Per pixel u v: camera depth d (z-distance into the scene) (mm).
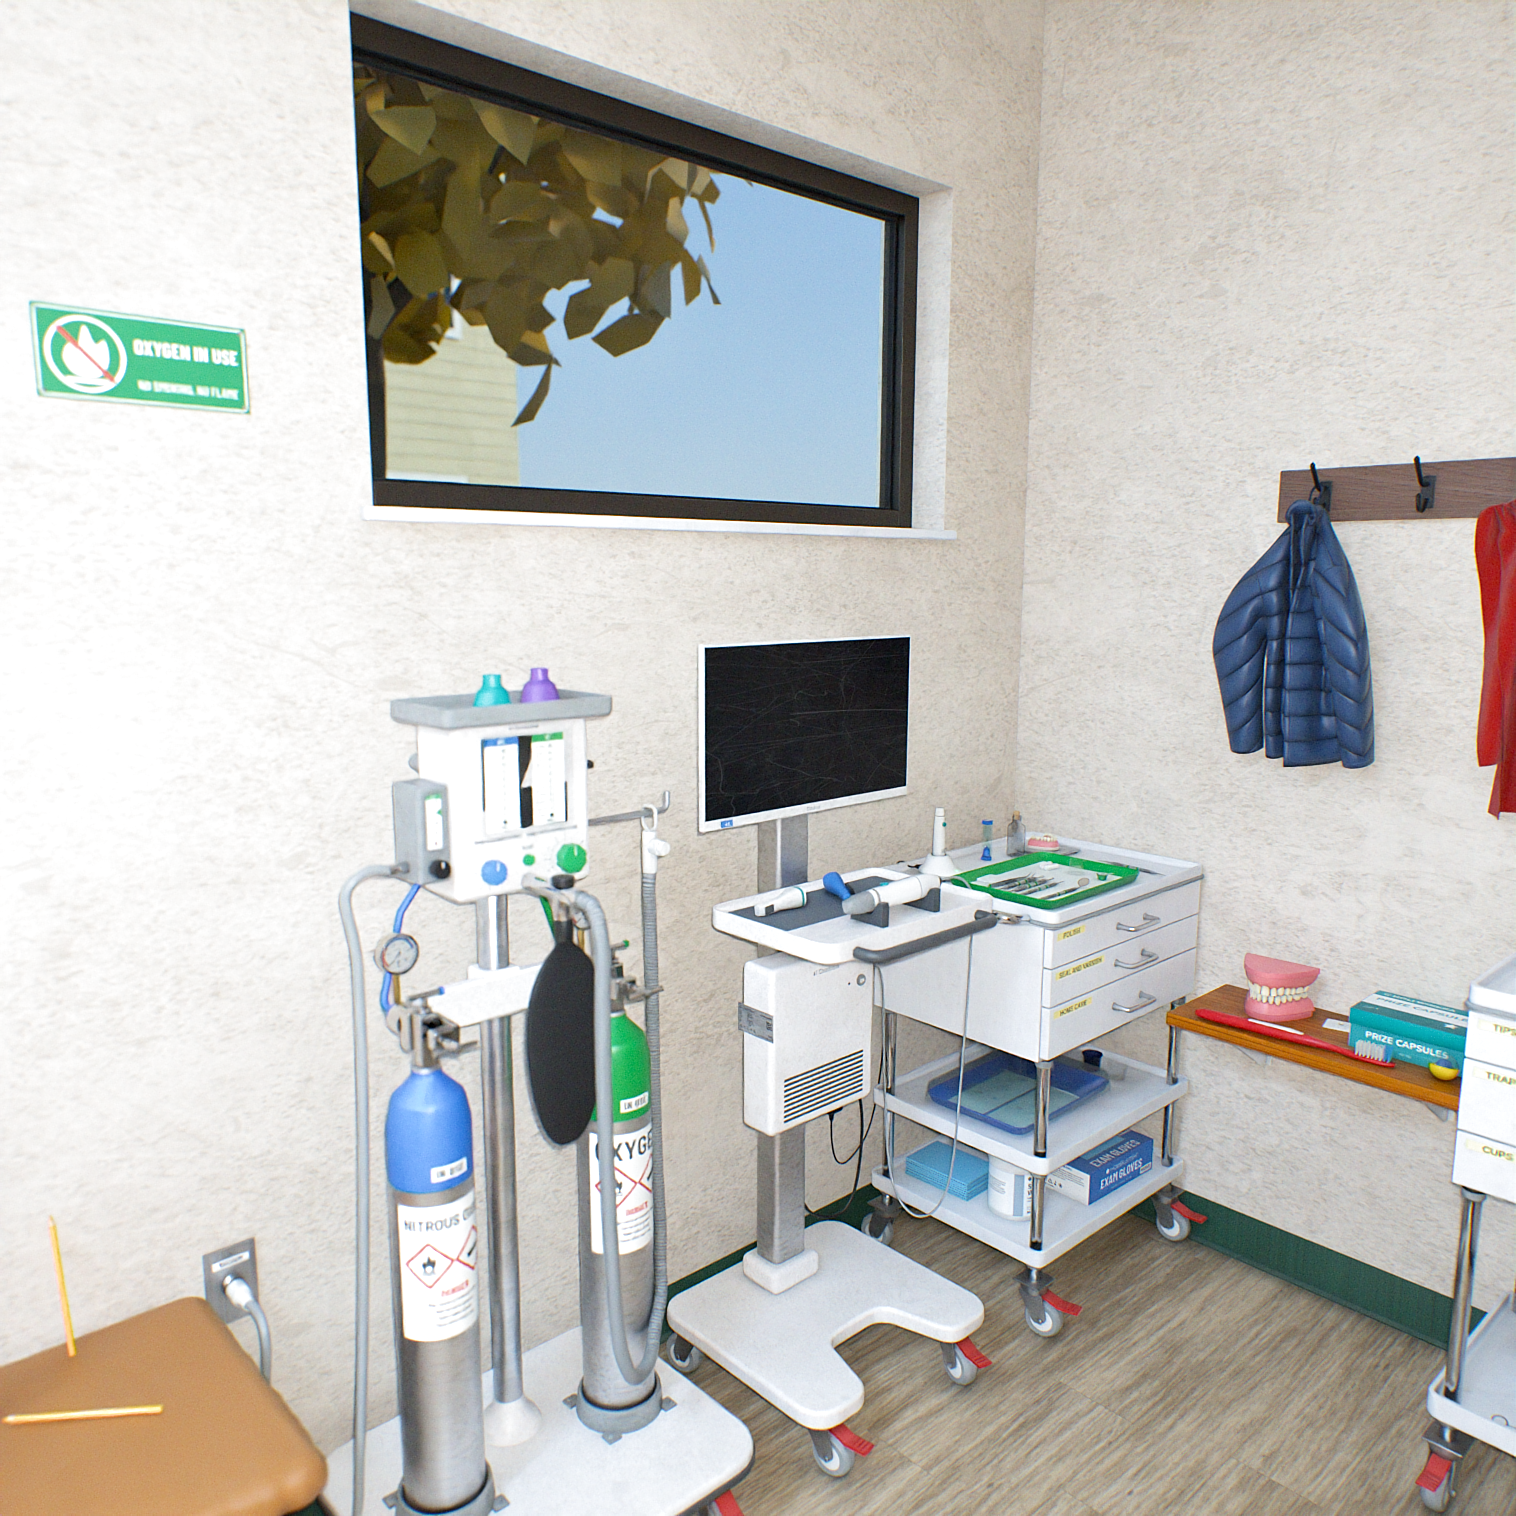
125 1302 1618
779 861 2095
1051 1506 1891
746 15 2064
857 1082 2184
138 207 1471
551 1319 2119
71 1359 1511
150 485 1518
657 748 2126
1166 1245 2627
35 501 1435
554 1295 2117
